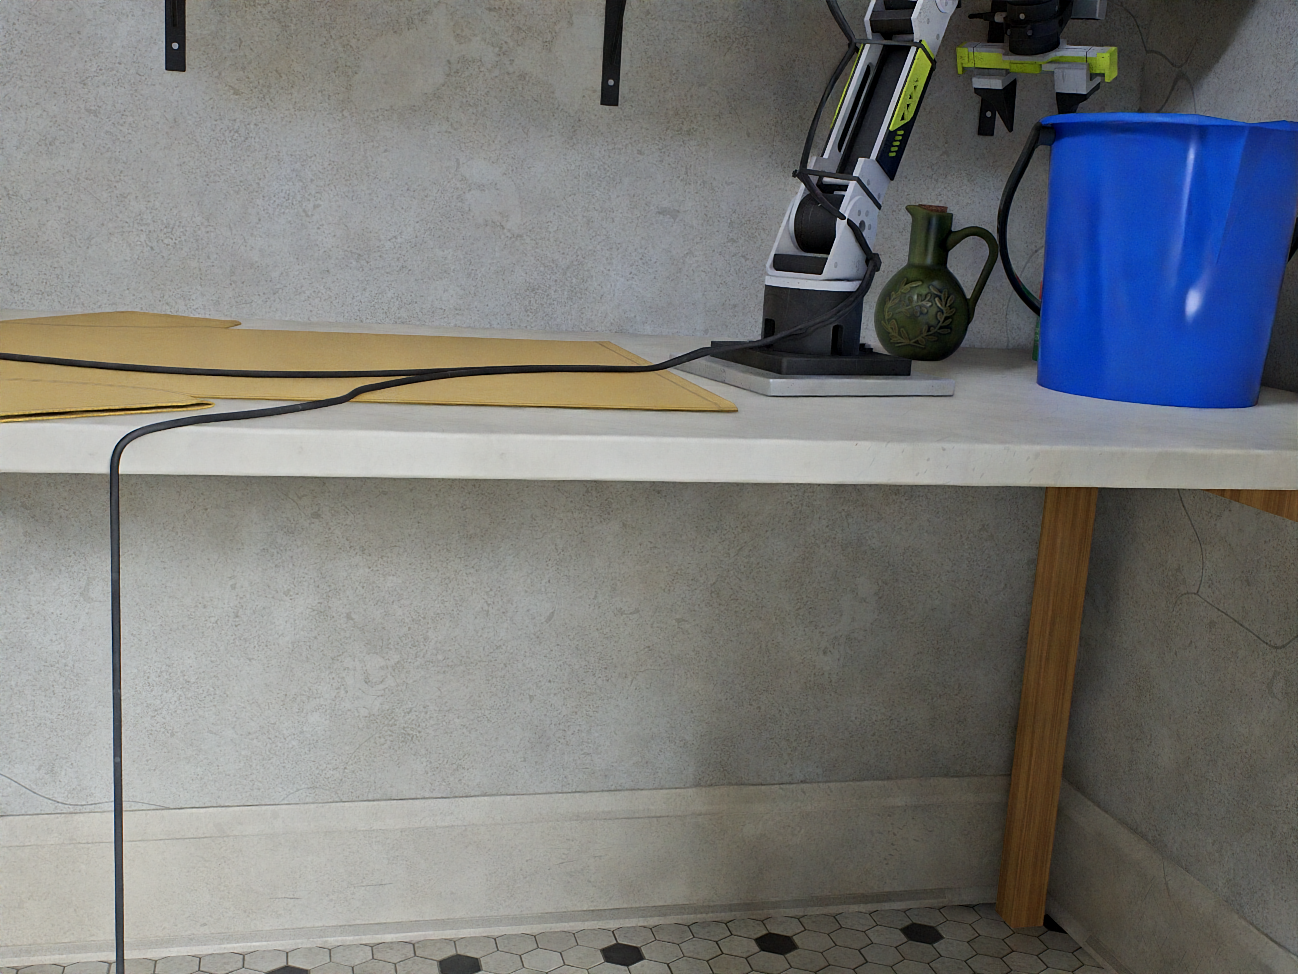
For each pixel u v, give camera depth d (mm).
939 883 2049
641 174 1753
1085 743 2002
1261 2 1657
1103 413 1274
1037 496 1976
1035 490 1973
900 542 1941
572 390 1170
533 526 1813
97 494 1678
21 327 1375
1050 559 1898
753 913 1971
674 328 1803
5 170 1584
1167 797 1815
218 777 1783
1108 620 1949
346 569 1767
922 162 1836
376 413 1016
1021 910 1986
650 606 1873
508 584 1821
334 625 1778
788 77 1772
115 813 941
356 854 1829
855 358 1310
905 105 1358
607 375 1286
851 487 1907
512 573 1819
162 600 1722
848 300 1302
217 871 1790
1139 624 1879
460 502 1784
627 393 1173
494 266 1734
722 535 1877
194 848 1777
